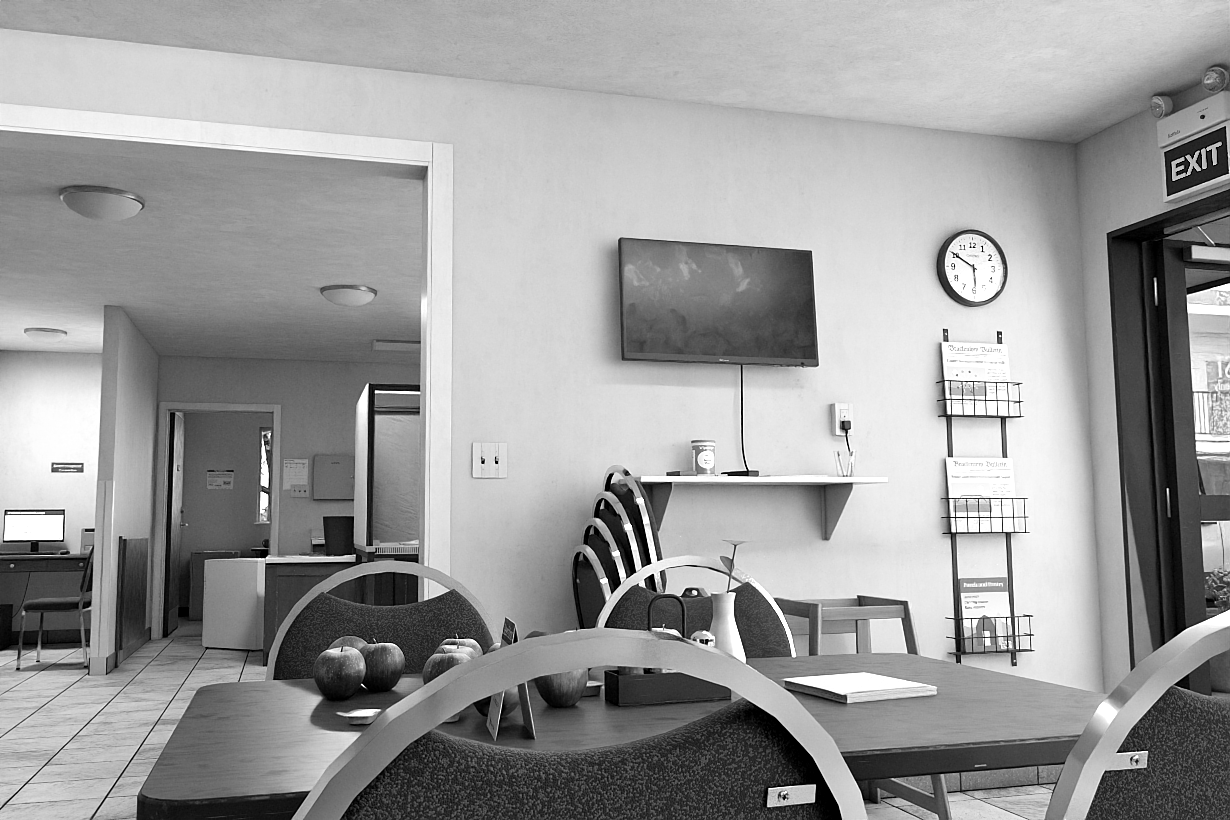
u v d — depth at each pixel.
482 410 3.632
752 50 3.527
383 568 2.045
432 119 3.683
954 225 4.226
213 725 1.320
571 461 3.700
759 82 3.784
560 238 3.769
